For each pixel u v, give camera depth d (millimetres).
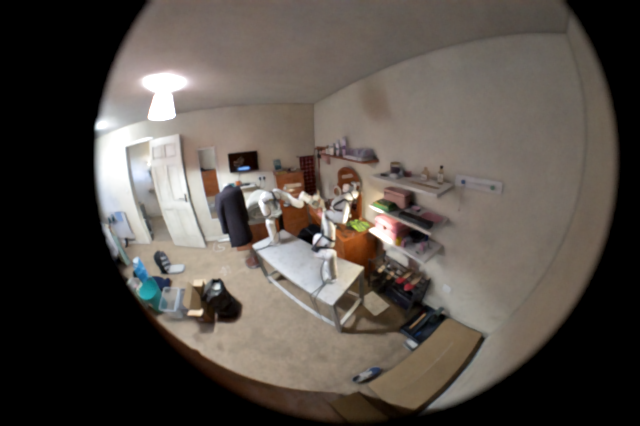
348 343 780
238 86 1363
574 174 258
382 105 1469
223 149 2077
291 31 689
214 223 1999
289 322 944
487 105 710
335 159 2387
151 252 773
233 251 1858
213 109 1869
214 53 624
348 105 1948
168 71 478
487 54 612
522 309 302
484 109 732
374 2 502
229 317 729
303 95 2263
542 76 356
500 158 685
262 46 770
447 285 965
